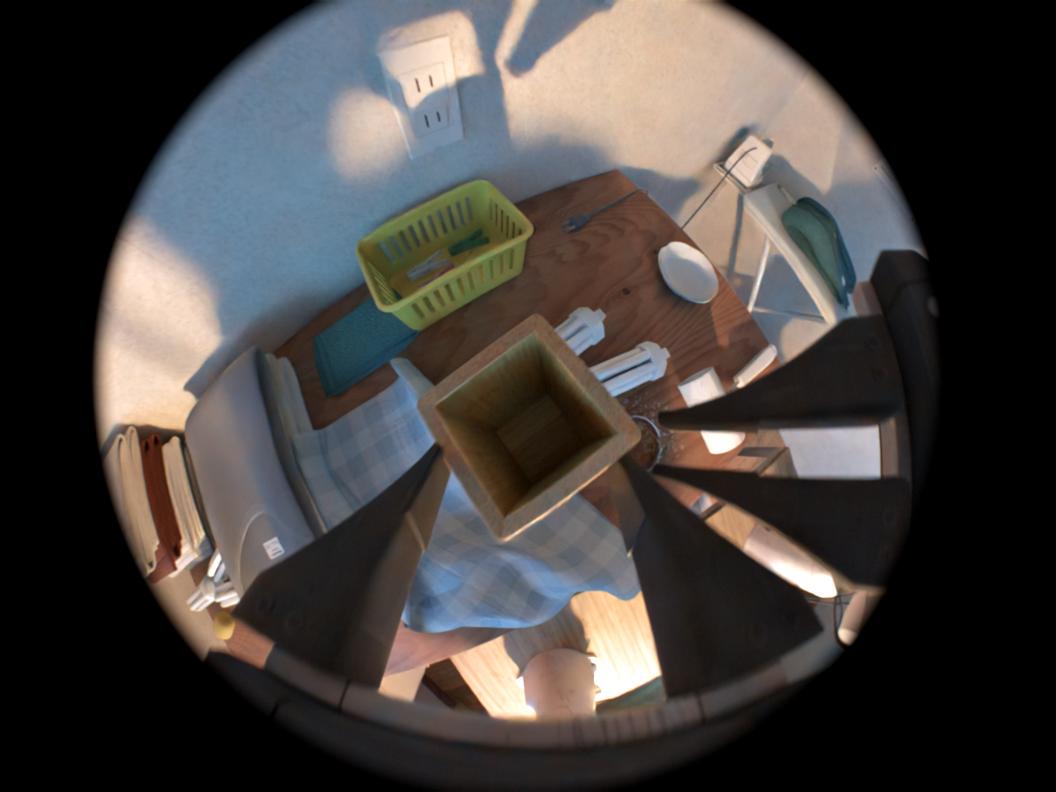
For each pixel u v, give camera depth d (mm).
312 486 228
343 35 77
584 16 125
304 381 304
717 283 326
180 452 224
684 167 504
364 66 110
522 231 276
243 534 184
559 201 380
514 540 259
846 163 288
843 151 274
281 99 93
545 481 124
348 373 291
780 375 54
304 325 325
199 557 195
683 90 258
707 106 307
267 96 83
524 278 342
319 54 80
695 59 195
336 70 100
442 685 762
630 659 365
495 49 144
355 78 115
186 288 144
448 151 238
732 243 880
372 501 62
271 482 190
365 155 188
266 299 241
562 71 191
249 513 194
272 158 128
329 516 223
